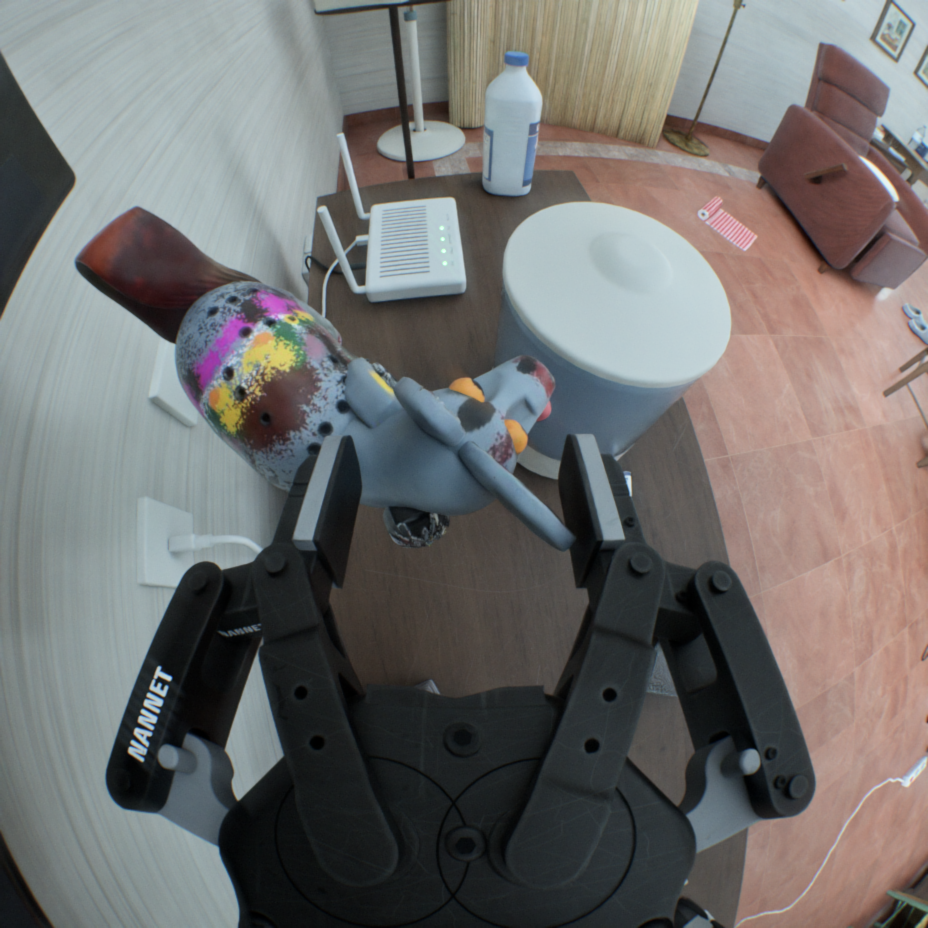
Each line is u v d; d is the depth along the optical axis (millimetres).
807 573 919
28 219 57
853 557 924
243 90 424
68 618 165
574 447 106
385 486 122
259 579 78
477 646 397
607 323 231
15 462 141
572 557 106
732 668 62
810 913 465
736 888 270
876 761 683
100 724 160
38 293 152
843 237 1034
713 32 944
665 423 467
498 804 50
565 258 244
